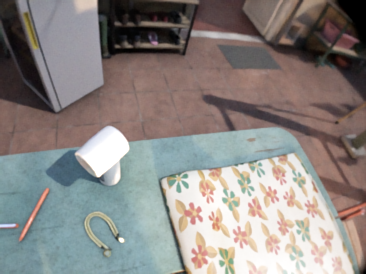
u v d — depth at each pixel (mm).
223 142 568
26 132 1298
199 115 1632
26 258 347
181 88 1765
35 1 817
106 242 389
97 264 366
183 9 1865
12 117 1339
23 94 1457
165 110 1600
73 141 1324
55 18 957
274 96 1945
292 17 2197
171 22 1775
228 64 2089
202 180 474
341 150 1732
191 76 1875
